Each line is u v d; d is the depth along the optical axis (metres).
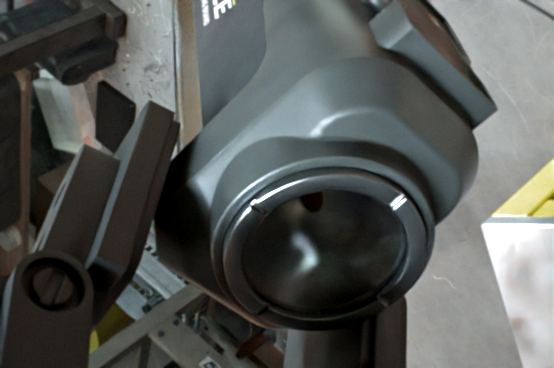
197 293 2.243
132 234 0.142
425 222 0.150
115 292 0.144
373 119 0.143
